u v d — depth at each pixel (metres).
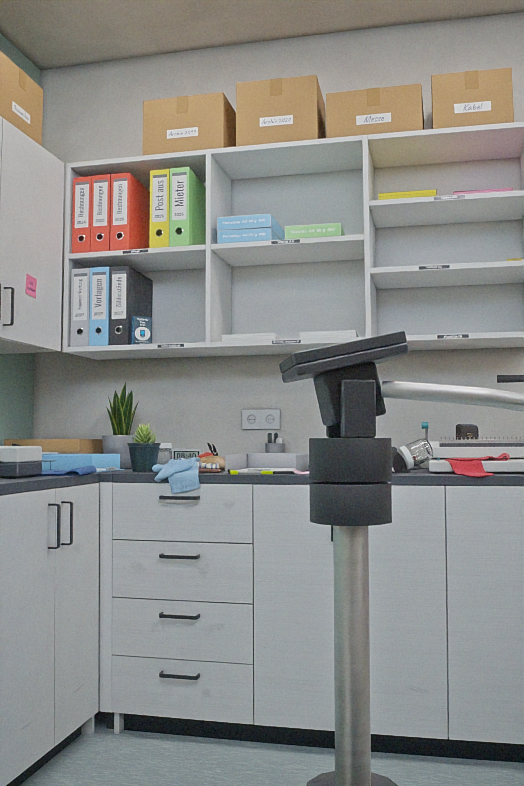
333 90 3.166
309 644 2.418
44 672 2.212
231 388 3.179
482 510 2.327
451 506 2.348
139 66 3.377
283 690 2.427
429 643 2.335
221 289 3.043
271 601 2.455
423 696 2.328
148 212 3.221
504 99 2.709
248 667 2.457
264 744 2.477
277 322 3.143
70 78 3.452
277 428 3.112
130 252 2.974
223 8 2.995
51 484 2.284
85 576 2.492
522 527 2.297
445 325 2.988
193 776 2.238
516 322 2.928
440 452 2.652
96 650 2.558
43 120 3.468
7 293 2.628
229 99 3.268
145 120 3.022
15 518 2.081
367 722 0.520
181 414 3.221
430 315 3.004
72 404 3.338
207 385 3.203
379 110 2.810
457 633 2.318
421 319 3.011
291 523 2.458
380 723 2.351
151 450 2.650
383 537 2.389
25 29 3.132
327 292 3.104
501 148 2.873
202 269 3.233
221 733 2.524
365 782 0.516
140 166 3.059
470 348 2.958
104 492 2.613
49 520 2.267
